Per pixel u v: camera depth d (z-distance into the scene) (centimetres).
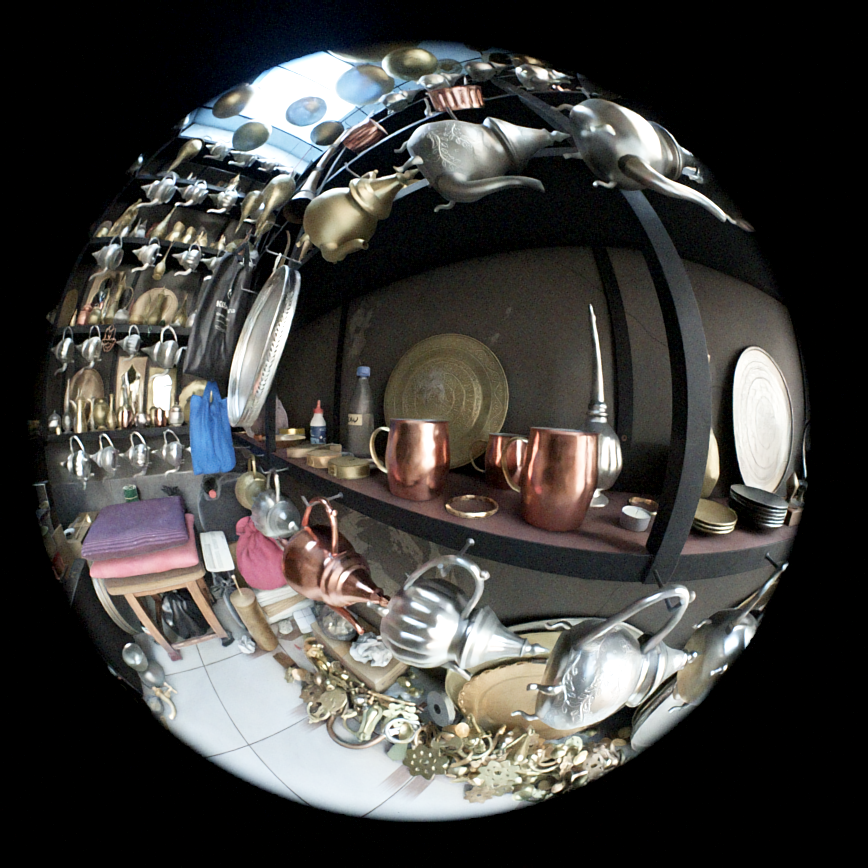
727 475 11.4
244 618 43.8
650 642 5.1
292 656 48.2
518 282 34.0
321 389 69.0
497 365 37.1
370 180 14.1
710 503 10.0
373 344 54.9
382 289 52.8
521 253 32.5
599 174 5.7
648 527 14.0
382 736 20.1
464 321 41.0
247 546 66.8
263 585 63.8
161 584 24.8
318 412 62.9
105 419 25.6
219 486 74.0
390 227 29.6
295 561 23.6
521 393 36.0
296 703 26.5
